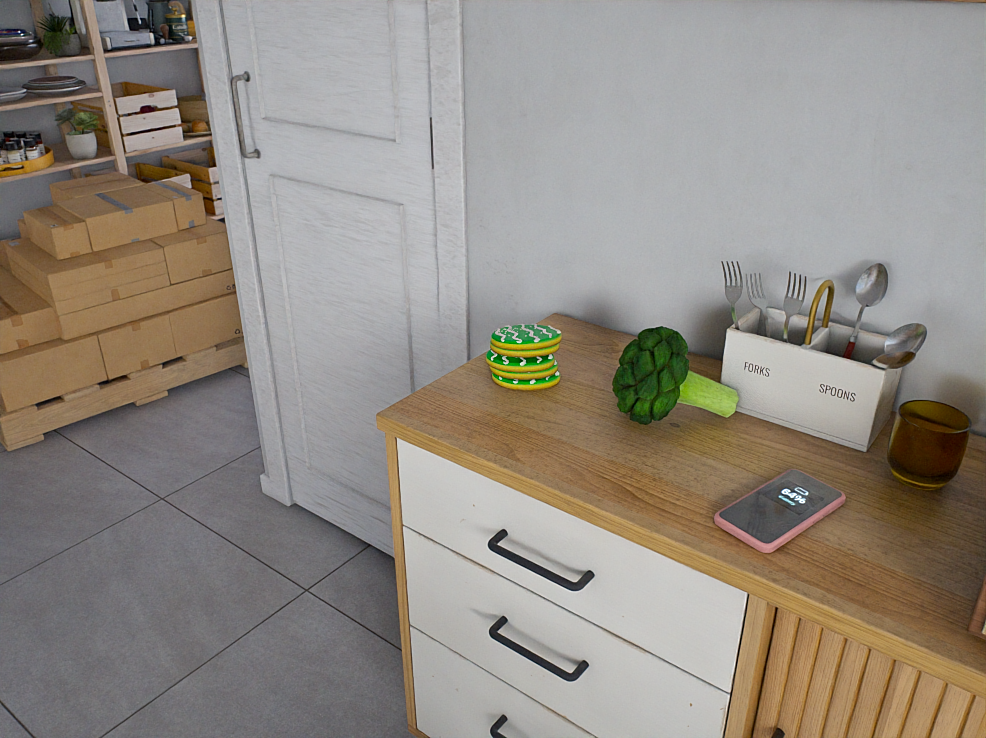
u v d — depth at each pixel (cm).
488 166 143.8
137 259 264.7
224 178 190.5
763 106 111.4
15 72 397.6
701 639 93.4
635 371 105.5
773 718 95.3
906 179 103.9
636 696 103.6
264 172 183.1
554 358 119.1
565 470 101.7
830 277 114.3
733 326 111.1
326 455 209.6
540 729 118.9
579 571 101.7
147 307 272.0
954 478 99.7
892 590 82.8
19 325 249.5
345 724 165.0
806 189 112.0
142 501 230.8
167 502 230.6
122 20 404.4
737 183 117.6
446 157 147.3
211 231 282.7
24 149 378.8
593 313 141.5
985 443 106.5
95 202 276.2
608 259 135.6
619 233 132.5
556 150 134.1
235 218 193.6
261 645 183.5
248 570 205.3
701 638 93.3
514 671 117.6
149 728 164.4
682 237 126.0
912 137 101.8
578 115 129.3
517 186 141.5
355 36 152.1
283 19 161.9
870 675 85.0
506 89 135.7
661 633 96.9
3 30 365.0
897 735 85.9
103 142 410.0
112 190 289.5
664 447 106.2
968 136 98.1
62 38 363.7
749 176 116.1
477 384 121.4
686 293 129.1
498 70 135.3
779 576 84.7
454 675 127.6
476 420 112.4
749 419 112.1
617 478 100.2
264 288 199.5
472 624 119.7
